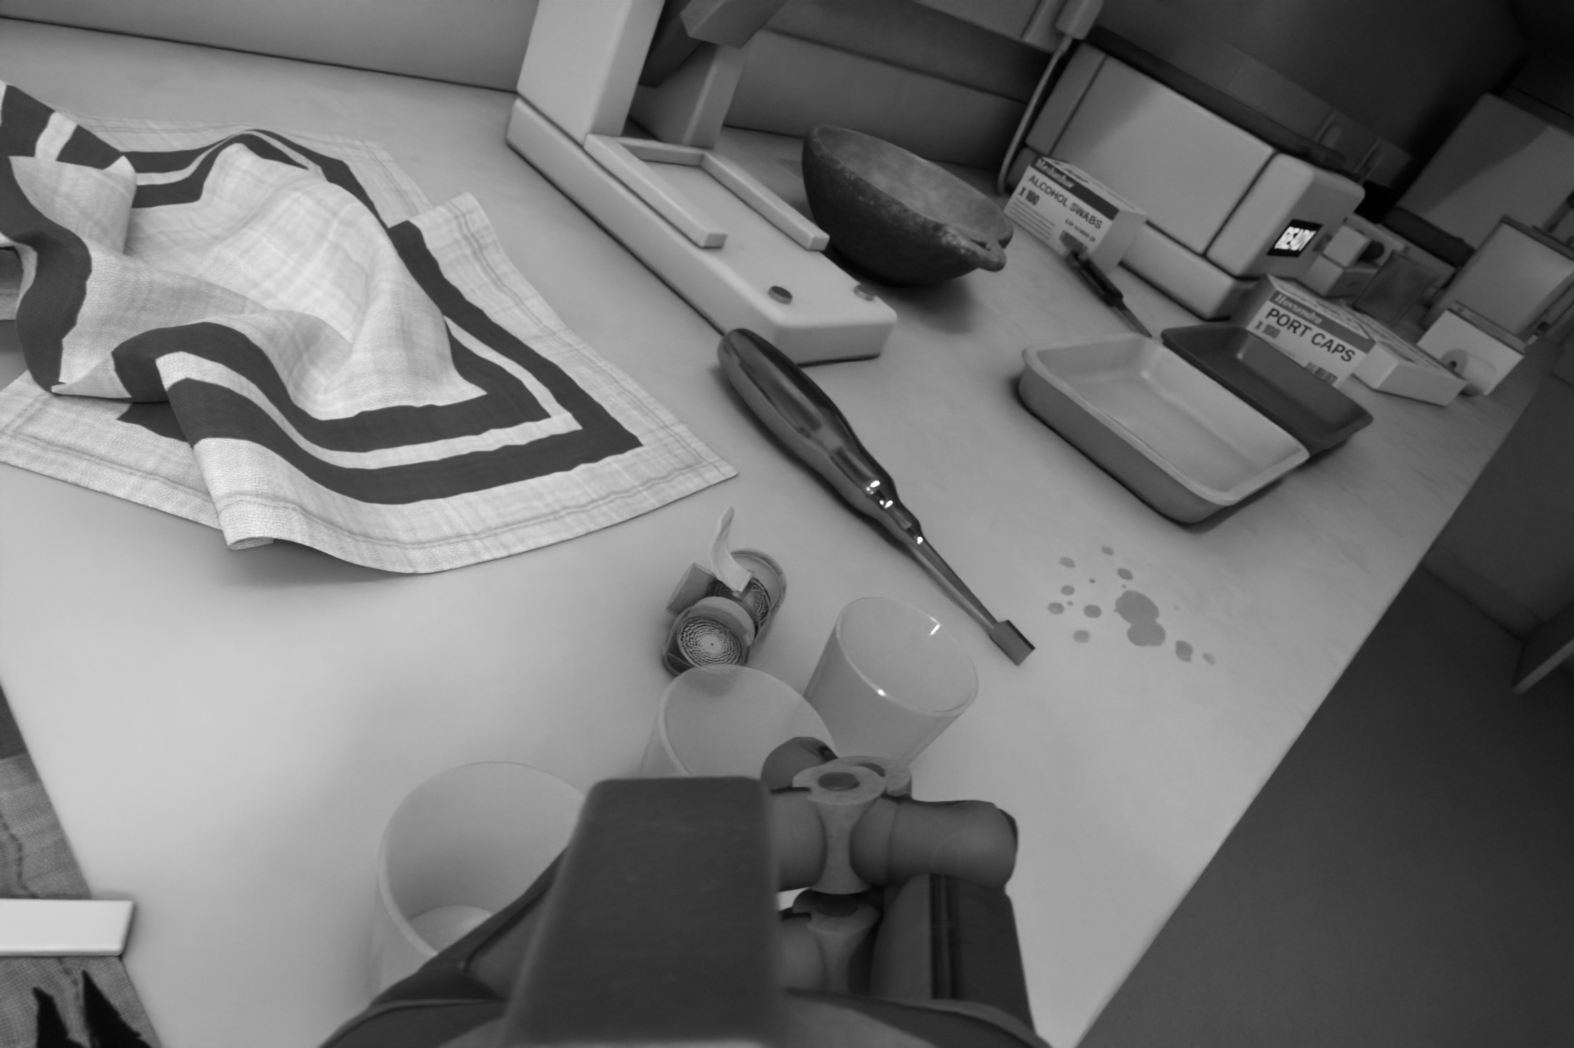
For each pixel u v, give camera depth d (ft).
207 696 0.731
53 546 0.775
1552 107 8.713
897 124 3.109
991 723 1.096
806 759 0.556
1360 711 8.090
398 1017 0.255
